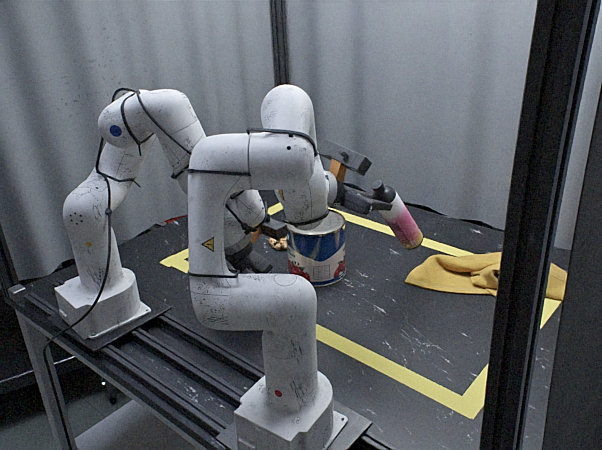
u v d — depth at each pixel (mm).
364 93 1699
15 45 1263
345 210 1711
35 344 1406
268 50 1815
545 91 400
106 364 1123
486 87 1464
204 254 780
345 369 1084
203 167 775
